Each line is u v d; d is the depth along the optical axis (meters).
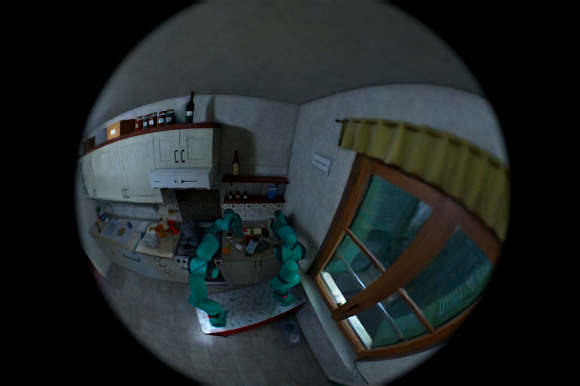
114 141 0.331
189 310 0.876
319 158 0.900
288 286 0.830
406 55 0.114
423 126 0.230
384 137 0.392
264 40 0.220
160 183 0.698
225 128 1.097
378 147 0.418
